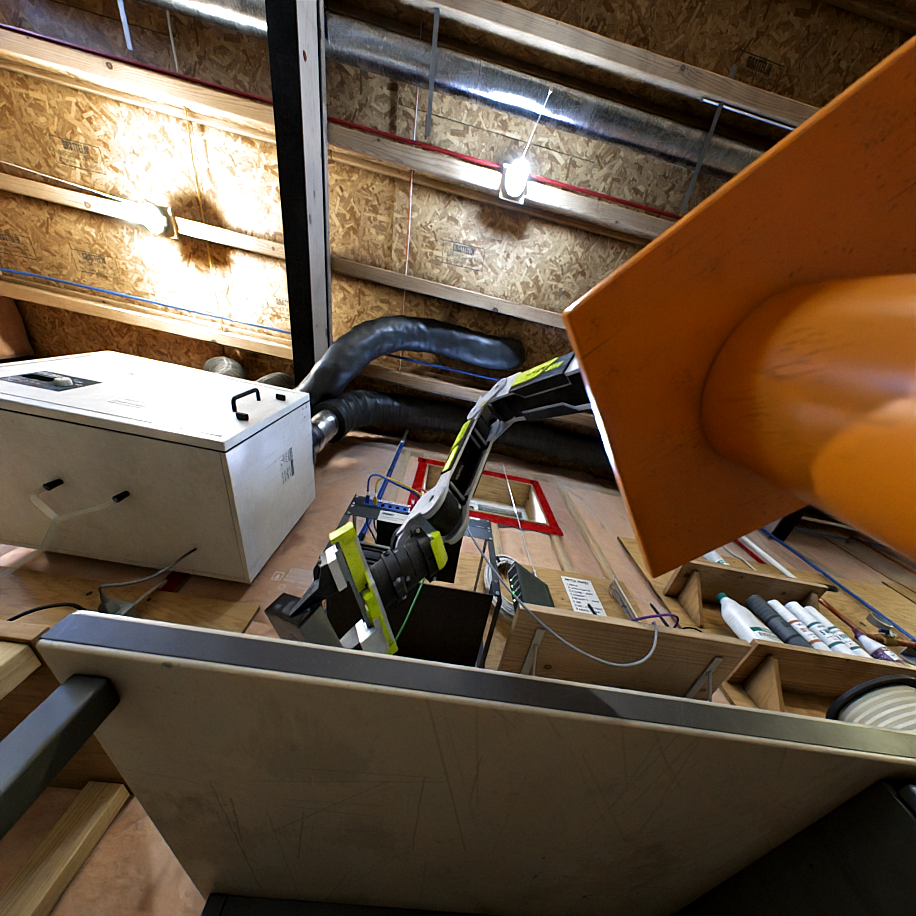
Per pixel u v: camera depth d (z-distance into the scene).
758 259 0.157
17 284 1.777
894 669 0.928
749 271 0.159
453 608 0.694
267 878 0.400
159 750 0.263
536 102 1.330
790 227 0.151
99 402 0.724
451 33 1.344
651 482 0.212
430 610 0.697
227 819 0.322
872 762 0.264
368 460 1.741
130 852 0.481
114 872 0.463
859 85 0.132
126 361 0.979
